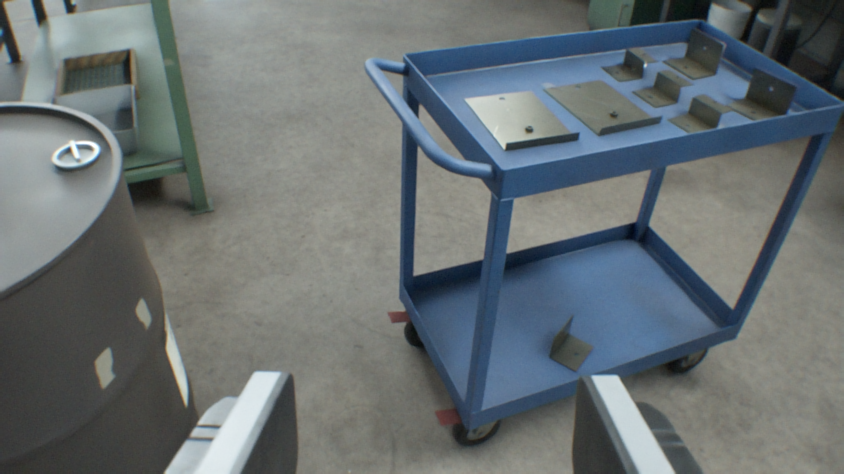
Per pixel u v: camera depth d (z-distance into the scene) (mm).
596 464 107
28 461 917
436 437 1627
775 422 1676
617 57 1525
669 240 2266
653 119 1267
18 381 840
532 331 1702
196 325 1890
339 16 3798
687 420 1680
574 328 1714
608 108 1318
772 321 1969
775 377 1796
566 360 1625
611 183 2530
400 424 1653
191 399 1326
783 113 1321
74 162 997
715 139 1169
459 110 1292
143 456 1115
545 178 1068
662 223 2341
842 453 1598
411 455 1584
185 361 1785
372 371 1784
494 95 1343
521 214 2356
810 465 1572
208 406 1672
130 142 2196
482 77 1411
